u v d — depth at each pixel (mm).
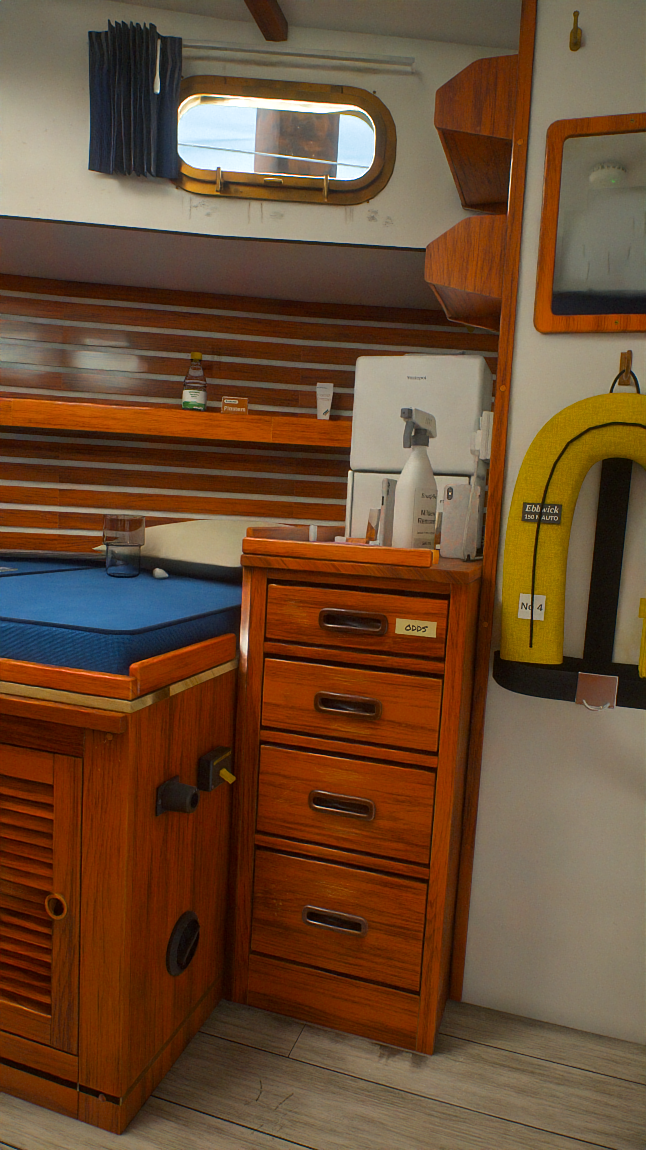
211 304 2065
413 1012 1199
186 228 1571
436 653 1145
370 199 1579
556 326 1195
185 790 1035
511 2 1426
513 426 1240
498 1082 1145
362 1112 1072
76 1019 1012
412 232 1587
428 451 1566
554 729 1254
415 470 1290
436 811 1163
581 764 1245
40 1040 1035
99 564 1940
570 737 1247
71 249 1755
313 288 1968
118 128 1477
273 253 1712
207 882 1211
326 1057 1180
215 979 1273
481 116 1222
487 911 1312
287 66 1550
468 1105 1095
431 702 1153
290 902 1252
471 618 1188
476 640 1278
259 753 1255
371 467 1608
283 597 1217
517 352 1229
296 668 1219
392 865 1192
